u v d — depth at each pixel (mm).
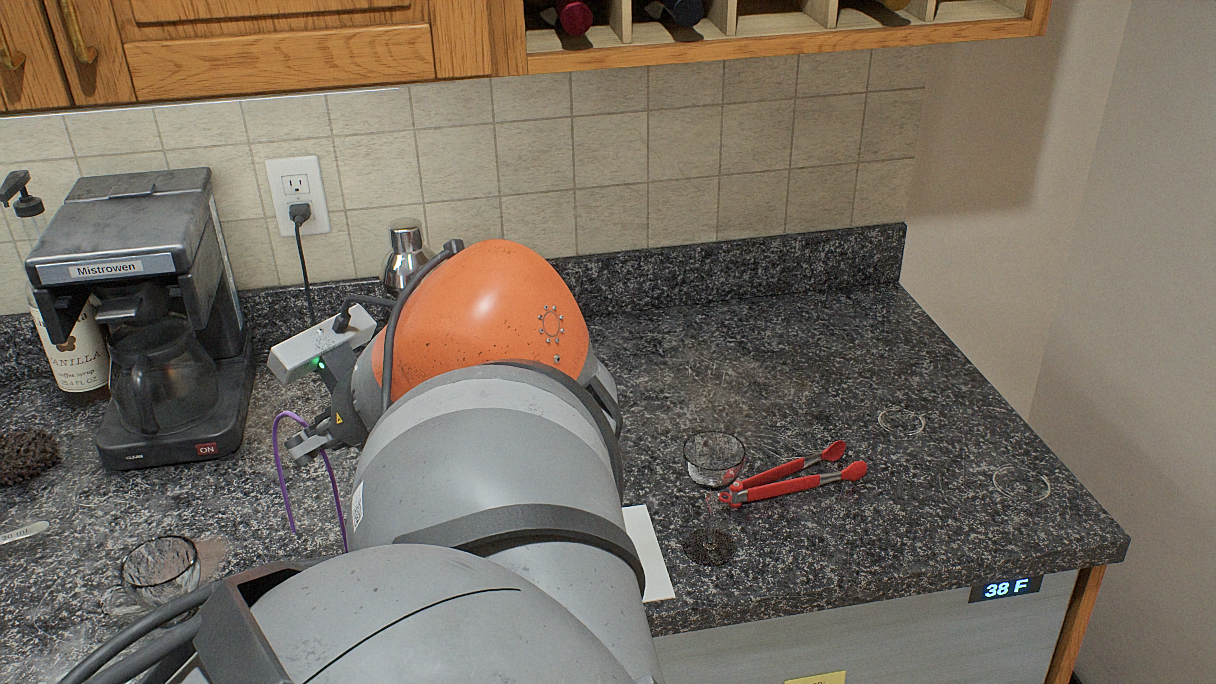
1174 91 1417
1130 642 1657
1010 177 1601
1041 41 1489
